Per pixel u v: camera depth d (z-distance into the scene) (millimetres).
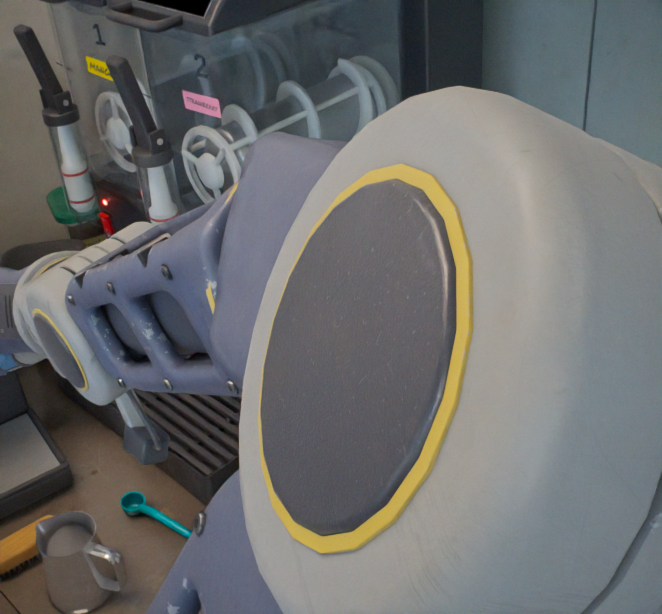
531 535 115
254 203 237
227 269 242
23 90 1536
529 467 113
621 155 148
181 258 270
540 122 133
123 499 1134
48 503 1165
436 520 122
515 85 1299
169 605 214
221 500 202
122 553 1086
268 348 176
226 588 189
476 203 131
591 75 1203
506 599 120
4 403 1231
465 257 129
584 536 119
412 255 138
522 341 116
